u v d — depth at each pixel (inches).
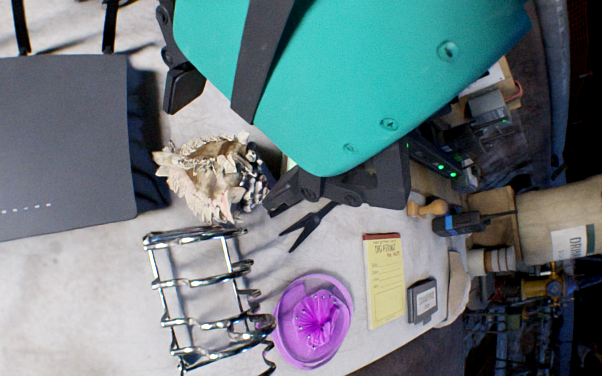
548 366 105.39
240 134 7.81
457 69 2.03
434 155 19.60
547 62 59.26
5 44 4.57
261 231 10.91
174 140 9.16
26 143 4.55
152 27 9.08
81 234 6.26
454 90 2.23
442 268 22.44
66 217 5.16
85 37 6.97
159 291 7.06
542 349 149.05
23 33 4.33
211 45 3.16
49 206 4.86
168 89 4.91
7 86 4.10
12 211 4.06
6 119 4.10
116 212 6.19
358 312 13.67
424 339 71.82
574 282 73.21
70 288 5.61
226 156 7.18
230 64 3.25
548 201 28.83
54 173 5.08
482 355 114.66
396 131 2.89
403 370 61.45
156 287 5.89
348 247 14.26
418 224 20.56
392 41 2.07
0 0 4.05
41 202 4.71
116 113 6.61
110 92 6.53
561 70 58.30
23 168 4.43
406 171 4.25
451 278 22.38
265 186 8.25
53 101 5.20
